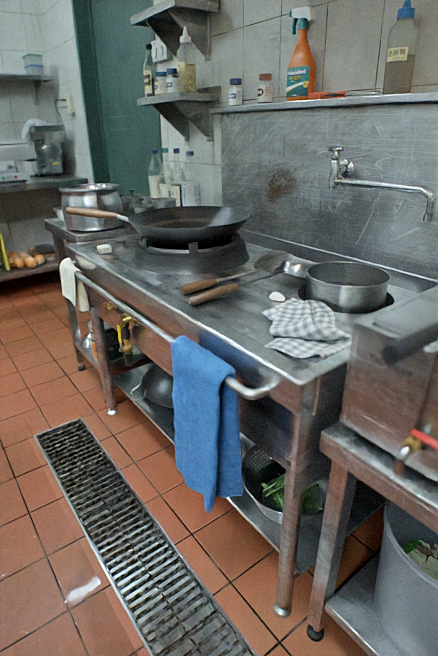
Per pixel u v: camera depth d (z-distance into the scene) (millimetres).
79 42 2667
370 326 631
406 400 610
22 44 3051
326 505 817
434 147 1064
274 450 884
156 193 2071
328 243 1436
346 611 901
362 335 644
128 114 2609
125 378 1813
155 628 1047
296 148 1432
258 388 734
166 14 1656
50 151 3073
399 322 624
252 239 1746
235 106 1559
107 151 3007
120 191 3012
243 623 1048
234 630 1033
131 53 2384
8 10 2921
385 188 1094
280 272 1129
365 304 973
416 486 617
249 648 994
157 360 1261
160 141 2181
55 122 3384
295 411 695
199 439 887
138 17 1675
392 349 446
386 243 1256
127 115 2621
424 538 963
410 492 612
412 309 668
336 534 818
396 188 1062
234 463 899
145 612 1083
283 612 1056
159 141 2189
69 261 1449
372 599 923
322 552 871
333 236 1410
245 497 1213
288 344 805
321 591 915
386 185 1089
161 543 1268
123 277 1160
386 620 840
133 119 2576
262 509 1110
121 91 2601
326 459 823
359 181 1172
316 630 978
